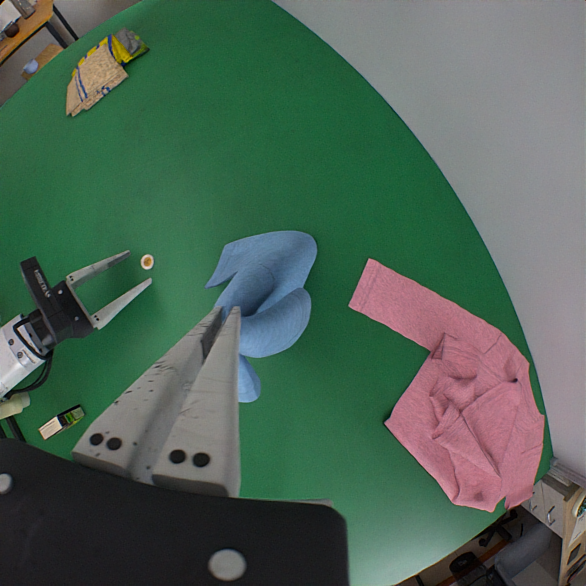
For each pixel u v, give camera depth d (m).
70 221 0.428
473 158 0.359
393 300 0.435
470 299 0.441
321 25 0.425
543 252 0.318
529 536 0.711
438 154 0.430
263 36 0.459
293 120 0.448
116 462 0.050
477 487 0.417
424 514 0.419
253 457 0.419
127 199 0.433
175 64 0.450
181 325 0.426
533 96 0.194
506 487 0.423
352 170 0.446
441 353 0.413
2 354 0.216
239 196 0.438
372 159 0.448
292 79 0.453
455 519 0.420
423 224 0.445
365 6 0.299
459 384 0.414
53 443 0.404
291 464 0.420
